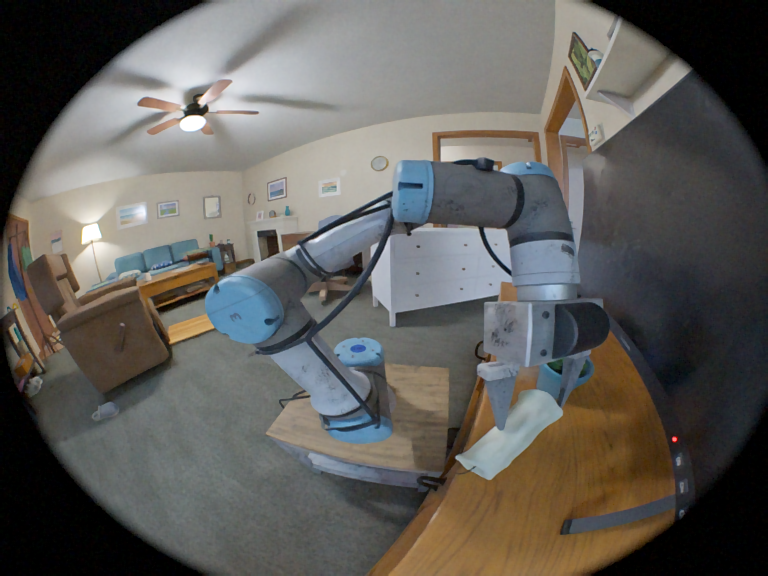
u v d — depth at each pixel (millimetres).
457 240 1479
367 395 250
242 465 433
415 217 160
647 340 206
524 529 66
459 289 1659
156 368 817
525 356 133
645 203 217
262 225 3293
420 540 77
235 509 223
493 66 735
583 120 557
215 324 158
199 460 377
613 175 312
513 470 163
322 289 2045
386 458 304
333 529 246
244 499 283
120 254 1737
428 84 1156
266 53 454
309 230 3266
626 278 309
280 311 176
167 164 1743
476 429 245
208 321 1466
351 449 323
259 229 3368
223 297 149
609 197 361
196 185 2715
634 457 100
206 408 666
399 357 1208
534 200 146
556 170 1516
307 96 1243
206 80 495
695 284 113
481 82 1014
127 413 394
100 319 461
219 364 1011
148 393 601
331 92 1239
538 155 1628
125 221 1673
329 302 2014
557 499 96
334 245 255
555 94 749
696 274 111
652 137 119
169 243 2602
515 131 1595
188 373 868
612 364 324
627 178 256
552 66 500
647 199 208
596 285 459
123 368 556
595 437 172
